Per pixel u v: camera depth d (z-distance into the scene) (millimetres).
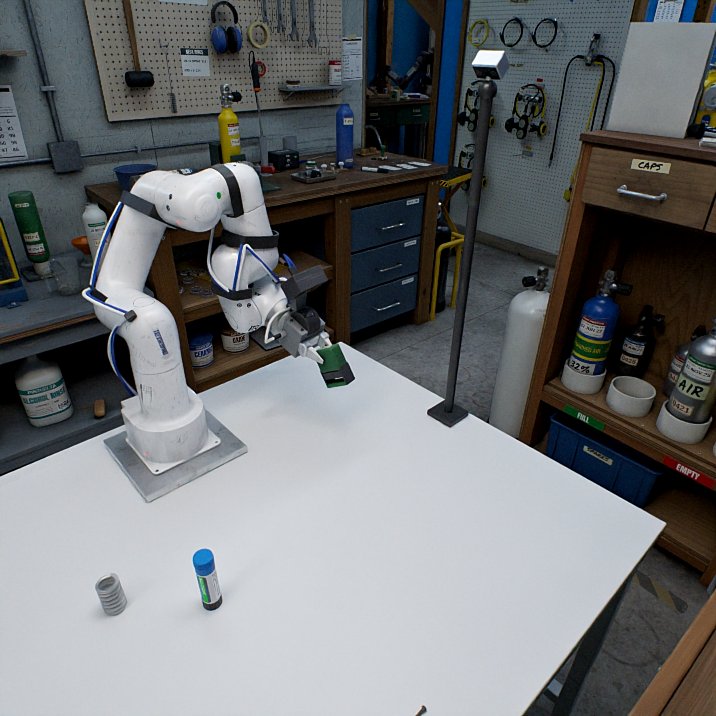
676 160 1265
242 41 2341
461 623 683
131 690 606
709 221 1251
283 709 591
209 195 793
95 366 2365
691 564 1598
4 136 1948
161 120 2284
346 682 618
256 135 2594
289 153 2461
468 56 3853
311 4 2427
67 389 2207
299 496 872
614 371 1889
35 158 2042
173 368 855
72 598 706
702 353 1427
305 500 865
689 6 4380
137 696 600
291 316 953
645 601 1544
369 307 2737
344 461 946
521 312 1843
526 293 1872
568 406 1759
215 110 2391
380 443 990
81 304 1806
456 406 1072
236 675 623
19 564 750
